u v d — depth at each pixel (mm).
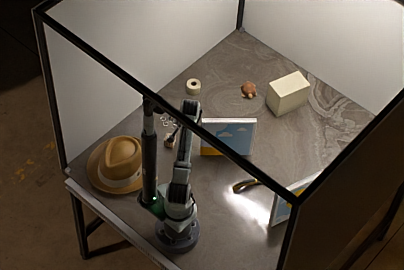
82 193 2969
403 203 3873
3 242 3643
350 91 3283
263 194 2998
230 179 3035
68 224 3717
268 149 3132
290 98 3178
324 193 2077
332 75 3302
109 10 2669
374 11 2911
